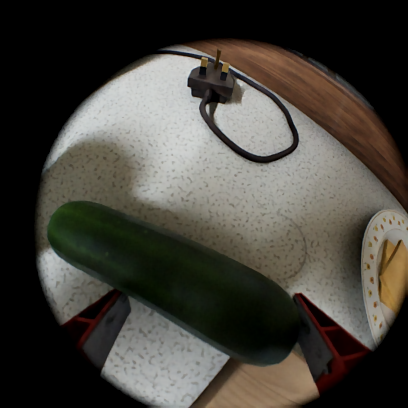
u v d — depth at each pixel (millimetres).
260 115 189
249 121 181
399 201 207
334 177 185
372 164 201
